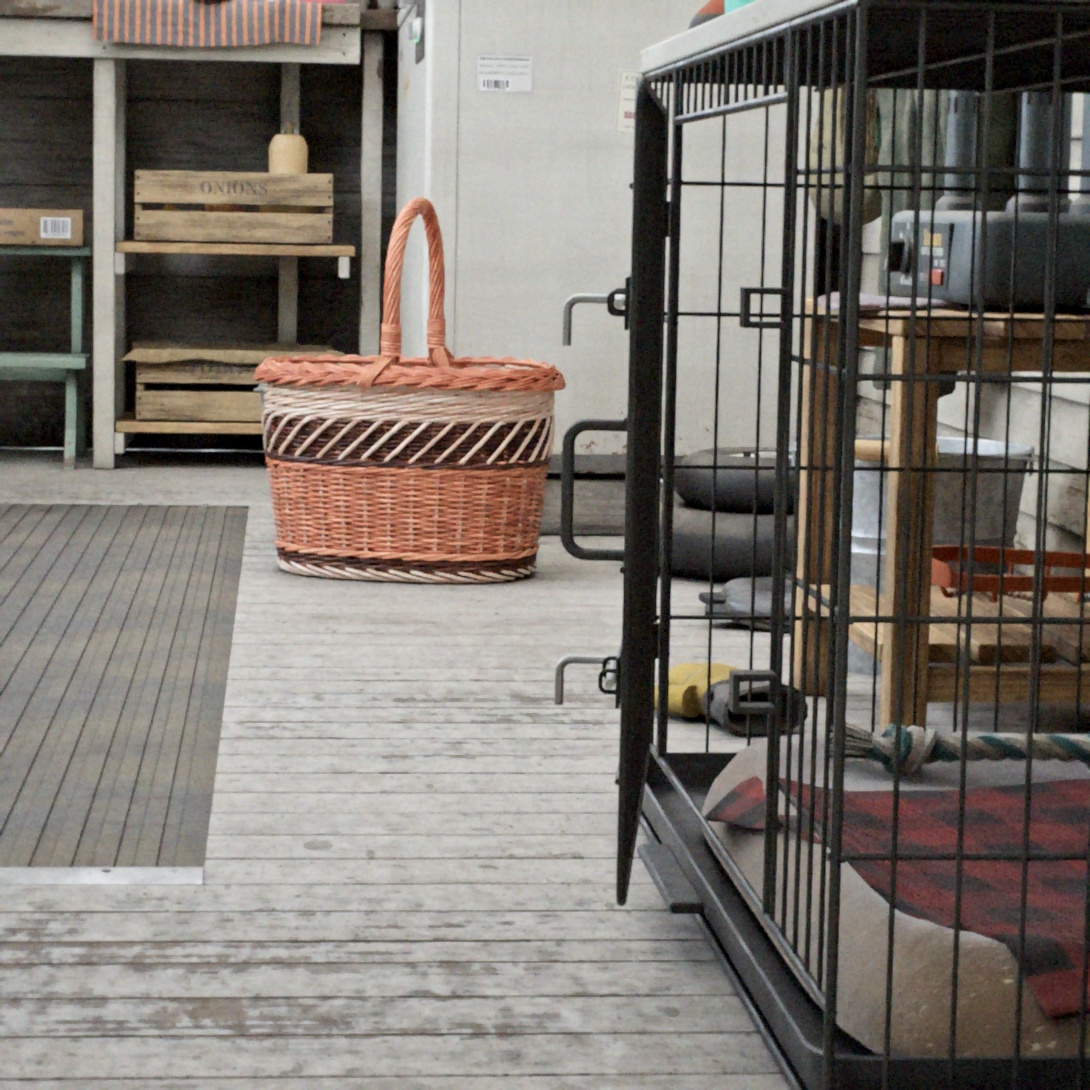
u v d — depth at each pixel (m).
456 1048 1.714
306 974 1.872
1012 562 2.707
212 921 2.005
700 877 1.981
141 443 5.819
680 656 3.253
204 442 5.831
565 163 4.351
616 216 4.368
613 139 4.353
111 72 5.288
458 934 1.983
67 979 1.848
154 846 2.218
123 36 5.229
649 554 2.138
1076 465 3.230
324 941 1.960
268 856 2.209
